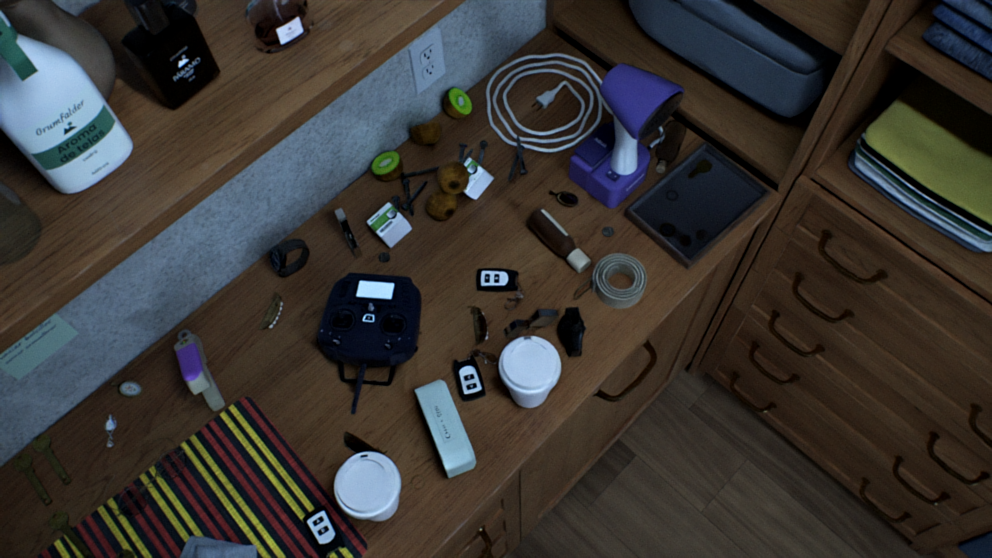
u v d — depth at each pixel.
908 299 1.436
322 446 1.299
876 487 1.963
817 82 1.376
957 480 1.682
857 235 1.409
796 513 2.113
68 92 0.719
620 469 2.173
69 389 1.304
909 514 1.912
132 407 1.334
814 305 1.638
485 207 1.488
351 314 1.329
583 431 1.692
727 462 2.175
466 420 1.313
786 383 1.861
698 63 1.493
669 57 1.584
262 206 1.370
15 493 1.276
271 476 1.278
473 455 1.221
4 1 0.711
